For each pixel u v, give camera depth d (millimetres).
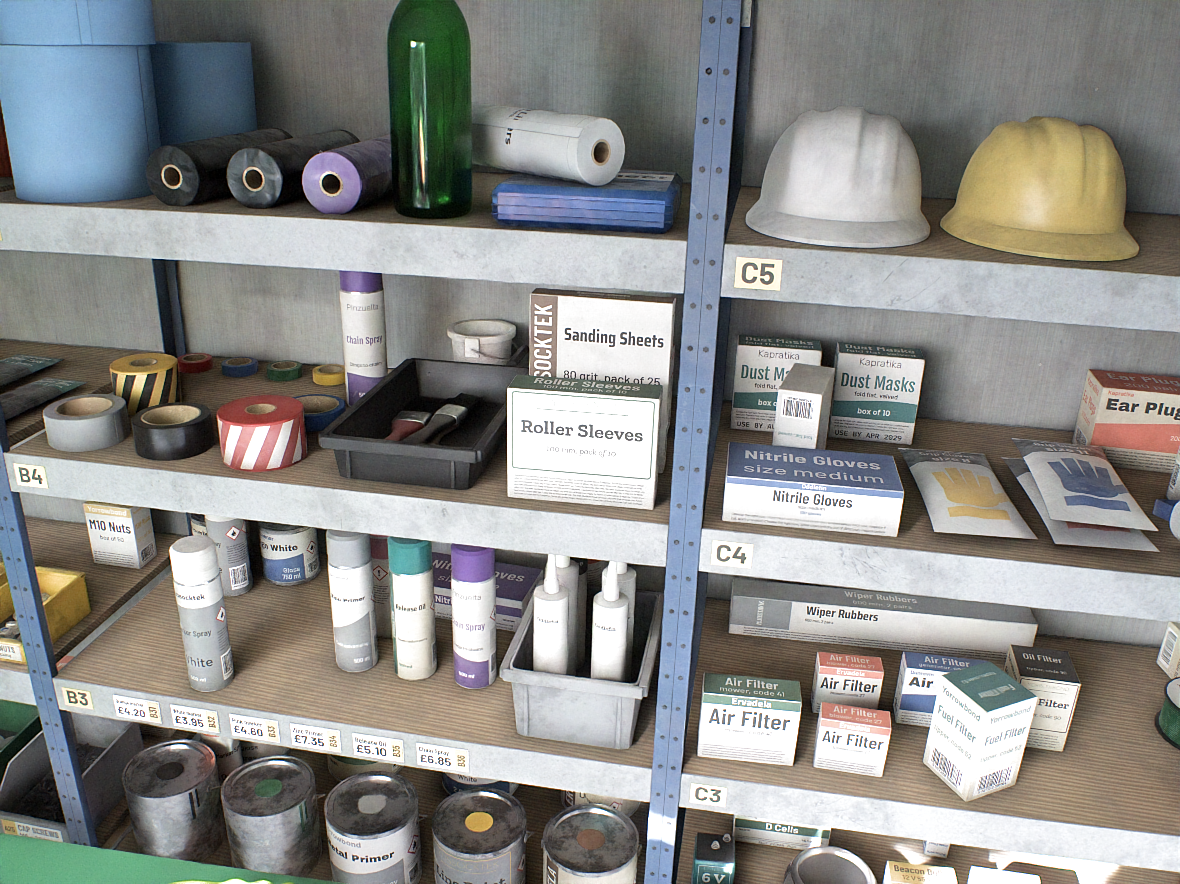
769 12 1451
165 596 1761
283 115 1637
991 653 1650
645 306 1300
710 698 1372
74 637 1634
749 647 1671
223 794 1648
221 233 1196
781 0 1442
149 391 1521
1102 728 1489
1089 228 1122
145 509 1845
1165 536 1248
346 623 1536
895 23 1426
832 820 1362
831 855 1695
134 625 1673
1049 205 1117
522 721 1430
